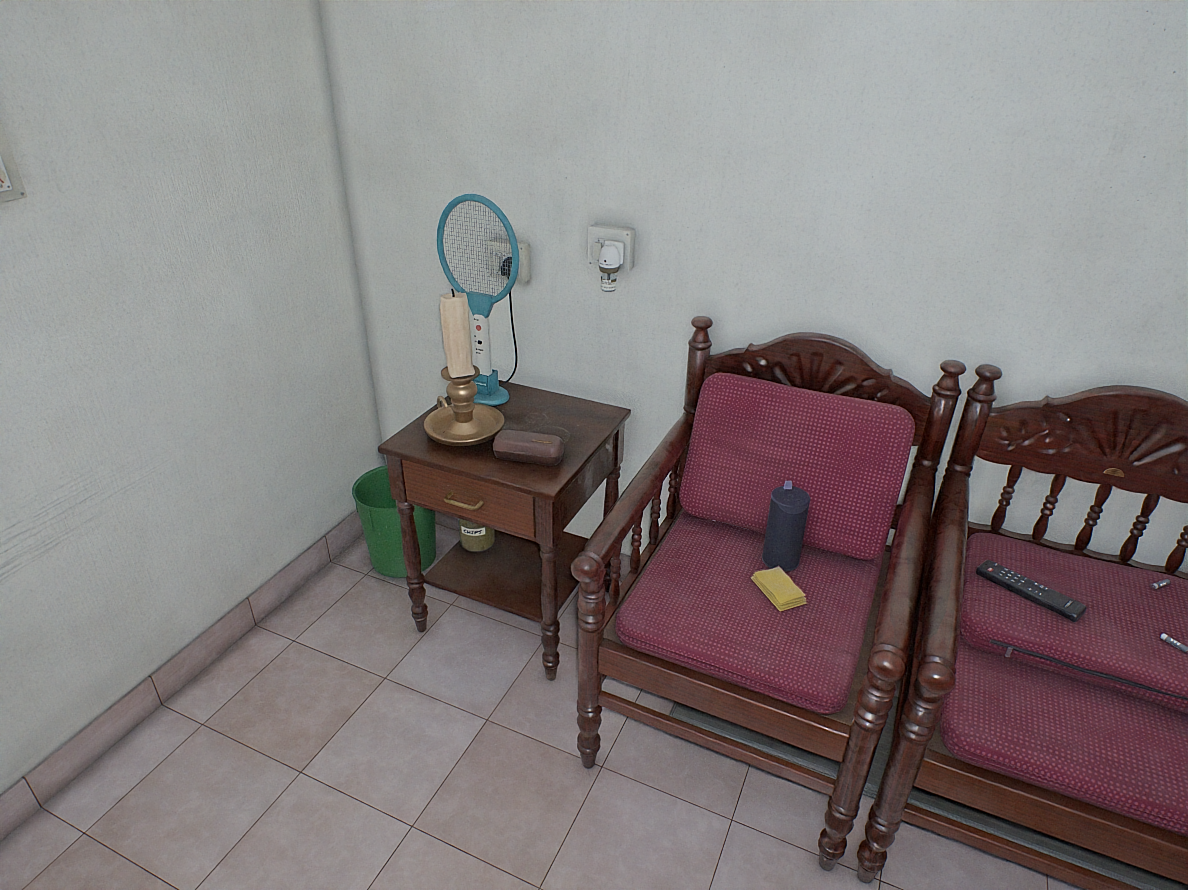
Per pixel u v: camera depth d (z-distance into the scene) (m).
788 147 1.557
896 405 1.627
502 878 1.530
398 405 2.375
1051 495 1.604
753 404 1.697
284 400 2.048
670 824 1.633
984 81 1.368
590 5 1.592
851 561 1.672
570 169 1.777
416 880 1.525
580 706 1.640
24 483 1.473
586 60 1.647
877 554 1.624
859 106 1.469
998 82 1.361
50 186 1.396
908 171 1.485
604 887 1.517
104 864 1.546
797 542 1.608
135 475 1.689
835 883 1.529
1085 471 1.546
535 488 1.656
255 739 1.806
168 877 1.525
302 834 1.605
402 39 1.805
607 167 1.737
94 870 1.535
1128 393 1.448
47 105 1.361
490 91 1.772
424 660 2.024
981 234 1.482
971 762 1.298
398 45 1.816
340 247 2.110
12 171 1.305
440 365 2.226
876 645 1.249
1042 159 1.385
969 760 1.298
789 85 1.504
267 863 1.551
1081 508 1.642
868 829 1.459
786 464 1.678
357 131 1.976
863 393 1.663
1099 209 1.384
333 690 1.934
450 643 2.077
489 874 1.537
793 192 1.593
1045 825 1.275
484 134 1.828
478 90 1.783
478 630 2.121
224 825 1.620
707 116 1.595
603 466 1.937
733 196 1.648
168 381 1.712
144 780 1.710
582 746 1.696
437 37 1.766
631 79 1.626
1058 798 1.258
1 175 1.273
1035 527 1.650
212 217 1.720
